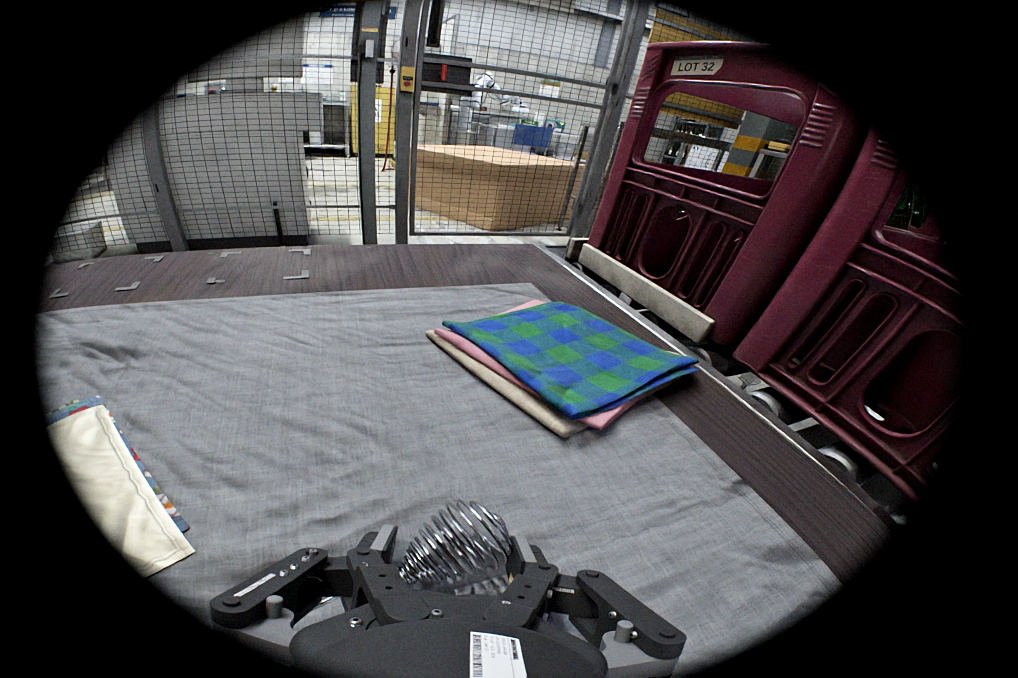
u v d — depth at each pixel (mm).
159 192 1529
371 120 1566
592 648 95
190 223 1771
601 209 541
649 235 480
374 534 179
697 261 423
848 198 259
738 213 362
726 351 418
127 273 423
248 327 353
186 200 1690
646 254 522
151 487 197
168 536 173
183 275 432
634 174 483
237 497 205
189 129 1476
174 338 324
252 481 216
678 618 172
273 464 228
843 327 290
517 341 363
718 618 172
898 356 310
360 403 284
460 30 4782
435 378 320
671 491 246
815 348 311
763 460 278
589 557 201
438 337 359
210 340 329
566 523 218
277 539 187
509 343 357
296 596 117
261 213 1862
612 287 539
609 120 1958
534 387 290
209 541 179
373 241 1976
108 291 382
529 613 102
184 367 293
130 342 310
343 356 332
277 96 1514
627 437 286
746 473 266
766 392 358
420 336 373
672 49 371
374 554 146
